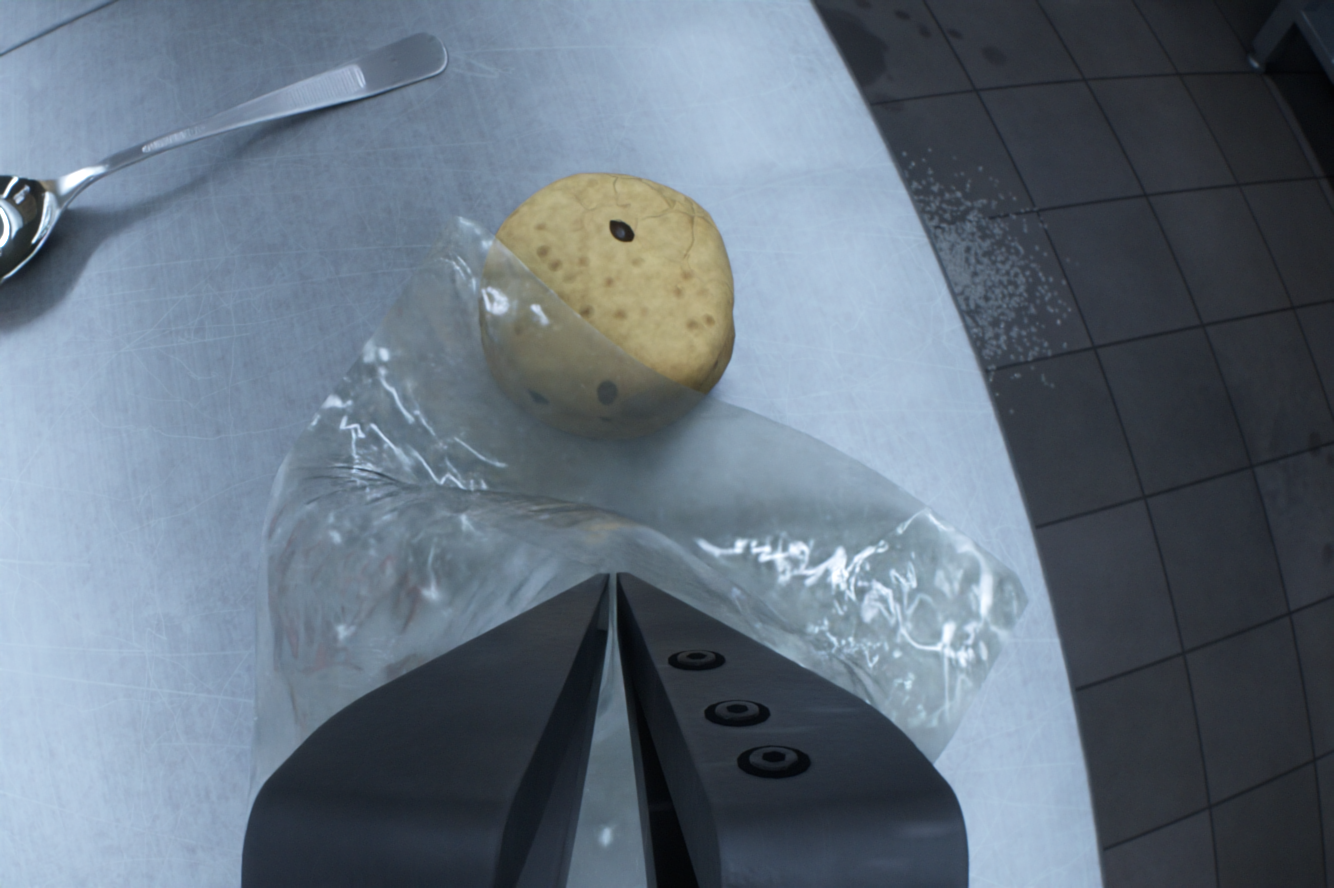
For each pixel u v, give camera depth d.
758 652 0.103
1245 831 0.938
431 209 0.281
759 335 0.258
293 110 0.290
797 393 0.254
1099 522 1.030
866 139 0.256
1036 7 1.097
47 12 0.327
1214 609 0.981
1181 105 1.034
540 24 0.281
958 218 1.102
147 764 0.281
